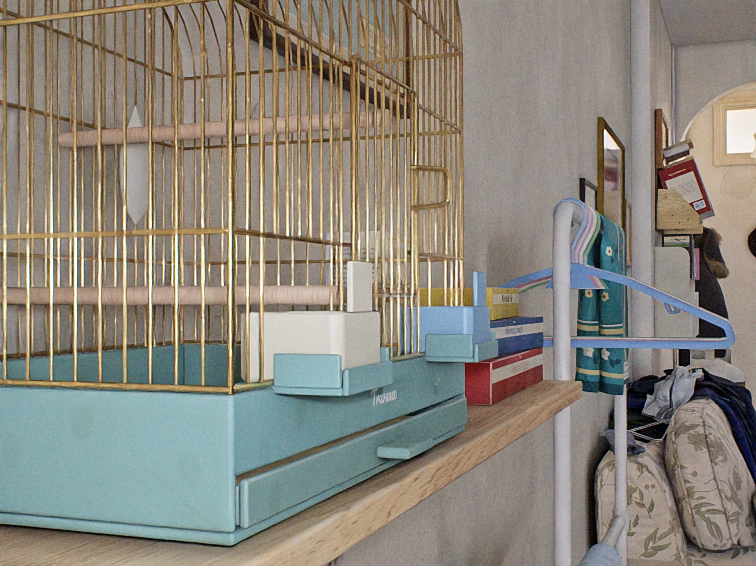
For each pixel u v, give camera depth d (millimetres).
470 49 1691
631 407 3554
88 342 697
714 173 6751
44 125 654
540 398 949
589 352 1515
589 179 3019
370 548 1223
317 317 407
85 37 696
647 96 4166
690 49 5453
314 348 407
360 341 425
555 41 2474
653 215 4268
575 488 2734
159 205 783
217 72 871
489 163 1815
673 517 2824
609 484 2881
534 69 2218
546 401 933
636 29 4183
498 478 1869
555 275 1240
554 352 1241
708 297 5550
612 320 1513
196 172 837
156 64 780
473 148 1707
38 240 648
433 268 1481
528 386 1053
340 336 406
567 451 1234
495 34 1865
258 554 381
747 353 6672
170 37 800
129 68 746
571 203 1281
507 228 1953
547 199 2360
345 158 1153
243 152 916
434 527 1479
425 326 611
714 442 2812
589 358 1515
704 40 5380
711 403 3314
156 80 780
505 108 1942
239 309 907
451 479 624
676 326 4254
